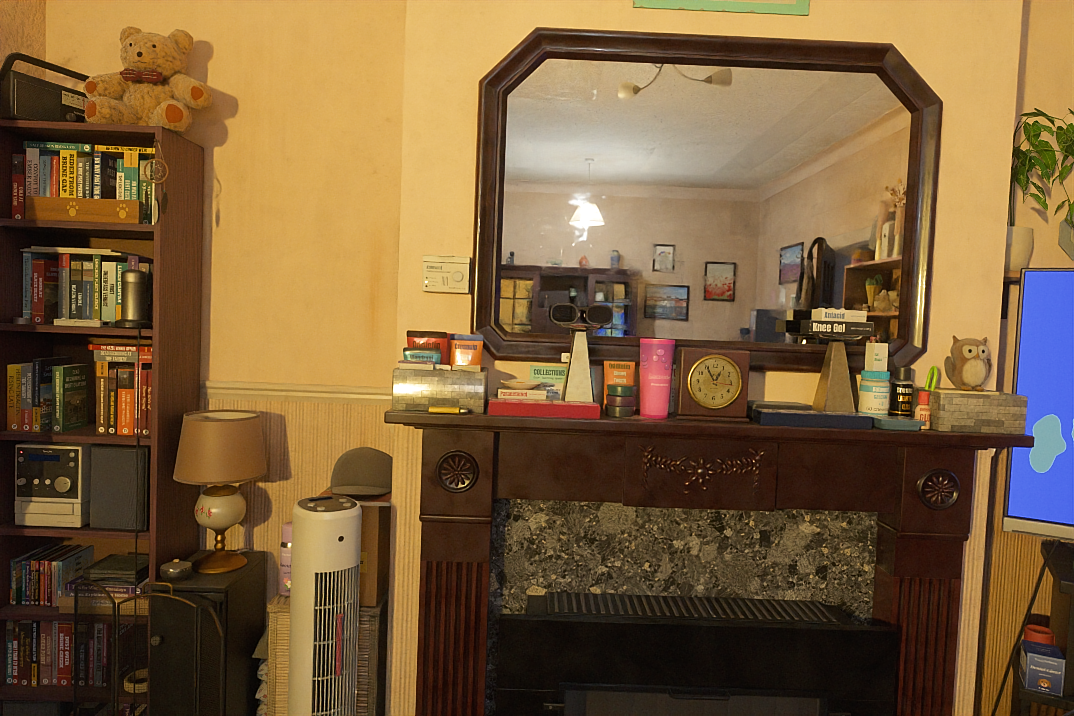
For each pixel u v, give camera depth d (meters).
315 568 1.417
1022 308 1.774
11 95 1.806
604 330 1.612
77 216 1.841
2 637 1.920
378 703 1.748
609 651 1.466
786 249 1.609
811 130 1.597
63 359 1.978
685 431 1.426
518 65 1.572
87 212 1.841
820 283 1.614
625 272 1.607
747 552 1.632
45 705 1.910
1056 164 2.119
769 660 1.471
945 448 1.506
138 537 1.877
